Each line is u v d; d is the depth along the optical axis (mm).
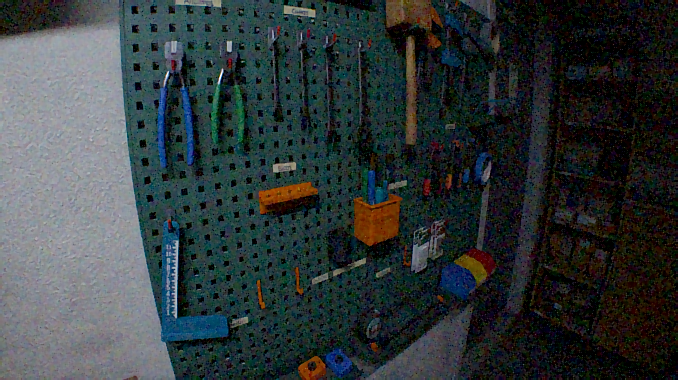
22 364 304
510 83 1285
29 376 312
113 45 337
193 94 401
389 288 745
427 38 630
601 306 1280
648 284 994
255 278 515
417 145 710
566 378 1190
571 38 1257
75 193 338
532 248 1657
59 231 330
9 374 290
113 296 391
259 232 504
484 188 1004
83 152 338
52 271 328
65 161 324
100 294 378
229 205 464
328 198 578
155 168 387
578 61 1440
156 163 387
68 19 291
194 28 382
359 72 554
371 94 596
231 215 469
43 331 325
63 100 309
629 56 1132
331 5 504
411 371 959
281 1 450
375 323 670
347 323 676
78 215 345
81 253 354
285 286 581
